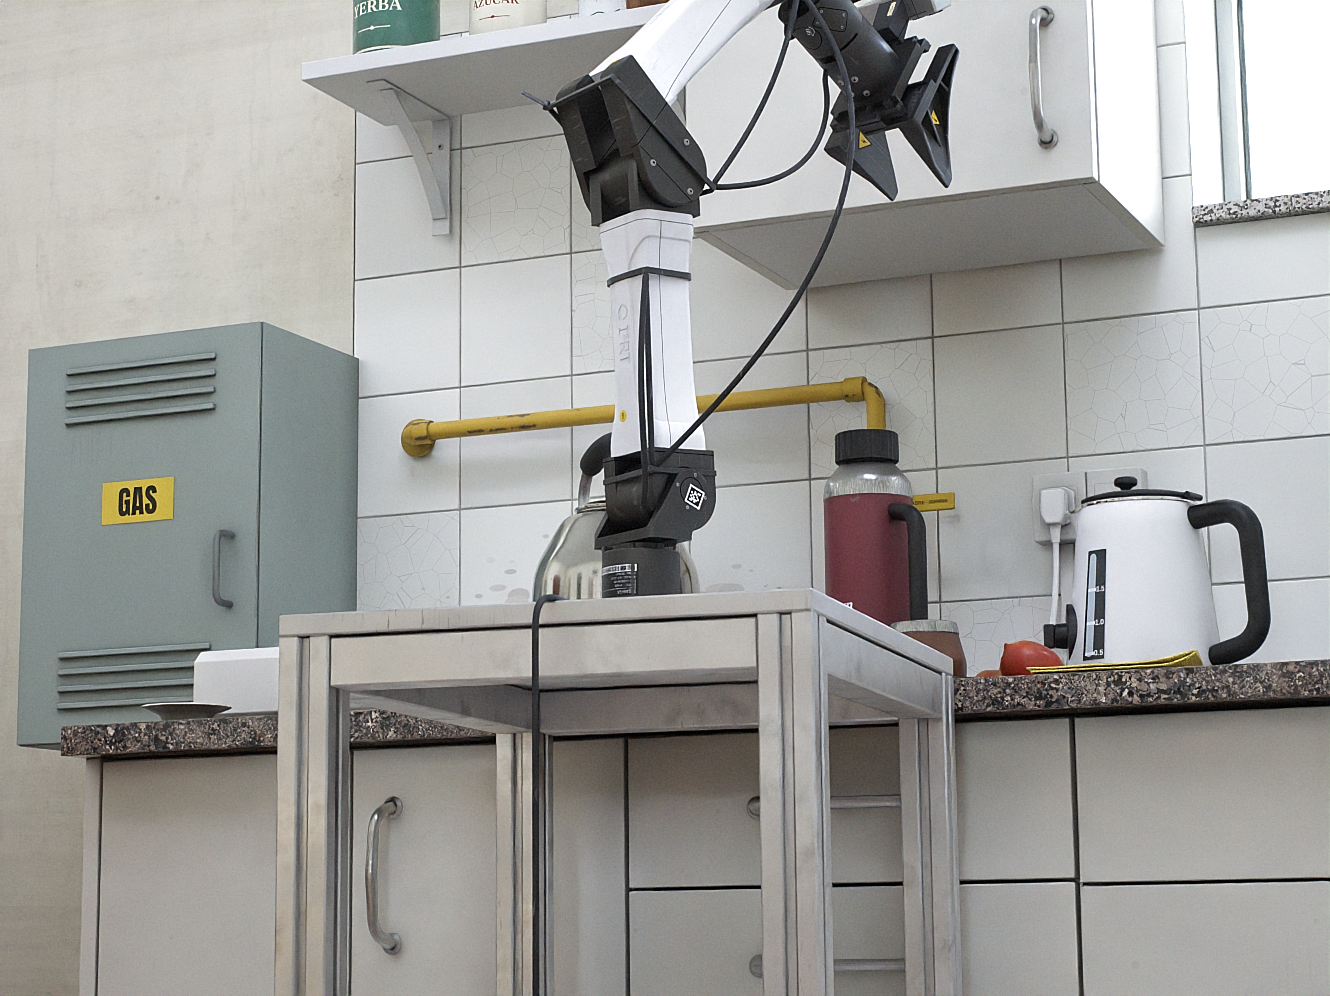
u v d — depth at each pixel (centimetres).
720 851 241.8
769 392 303.9
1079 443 293.3
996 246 290.7
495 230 327.4
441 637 192.8
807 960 180.7
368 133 337.1
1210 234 290.8
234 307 341.4
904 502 276.2
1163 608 263.0
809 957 180.7
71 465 320.2
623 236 217.0
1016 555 294.3
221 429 312.2
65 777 341.1
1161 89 295.6
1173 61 295.5
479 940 250.3
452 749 254.5
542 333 322.6
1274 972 220.3
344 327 334.2
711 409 210.1
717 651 186.3
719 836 242.1
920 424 301.2
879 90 235.7
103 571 316.0
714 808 242.7
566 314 321.7
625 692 234.0
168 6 352.8
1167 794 226.1
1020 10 271.3
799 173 278.6
